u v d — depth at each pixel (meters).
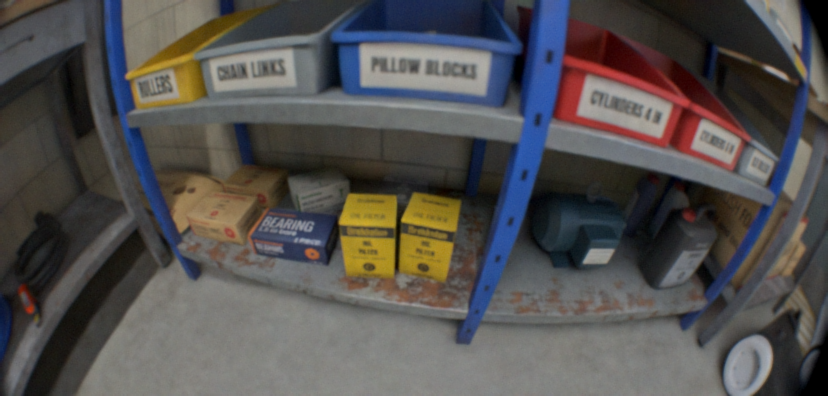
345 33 0.305
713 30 0.299
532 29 0.267
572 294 0.539
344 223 0.509
